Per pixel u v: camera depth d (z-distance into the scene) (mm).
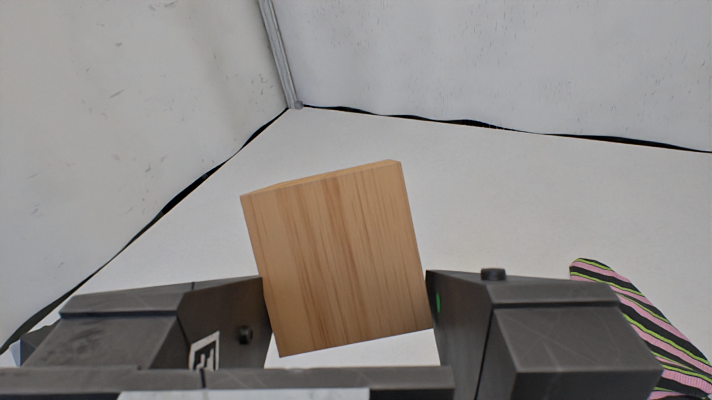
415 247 141
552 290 79
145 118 723
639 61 657
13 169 544
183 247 691
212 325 98
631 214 598
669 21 604
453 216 651
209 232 712
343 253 142
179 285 106
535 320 75
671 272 513
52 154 584
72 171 615
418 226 646
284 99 1051
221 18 824
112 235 691
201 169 857
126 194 708
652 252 541
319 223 141
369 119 945
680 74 639
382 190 139
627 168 678
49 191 588
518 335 72
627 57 660
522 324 75
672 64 636
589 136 1134
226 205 767
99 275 668
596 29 649
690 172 648
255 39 910
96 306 81
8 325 592
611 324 74
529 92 755
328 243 142
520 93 766
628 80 682
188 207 780
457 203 674
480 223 630
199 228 725
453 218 648
